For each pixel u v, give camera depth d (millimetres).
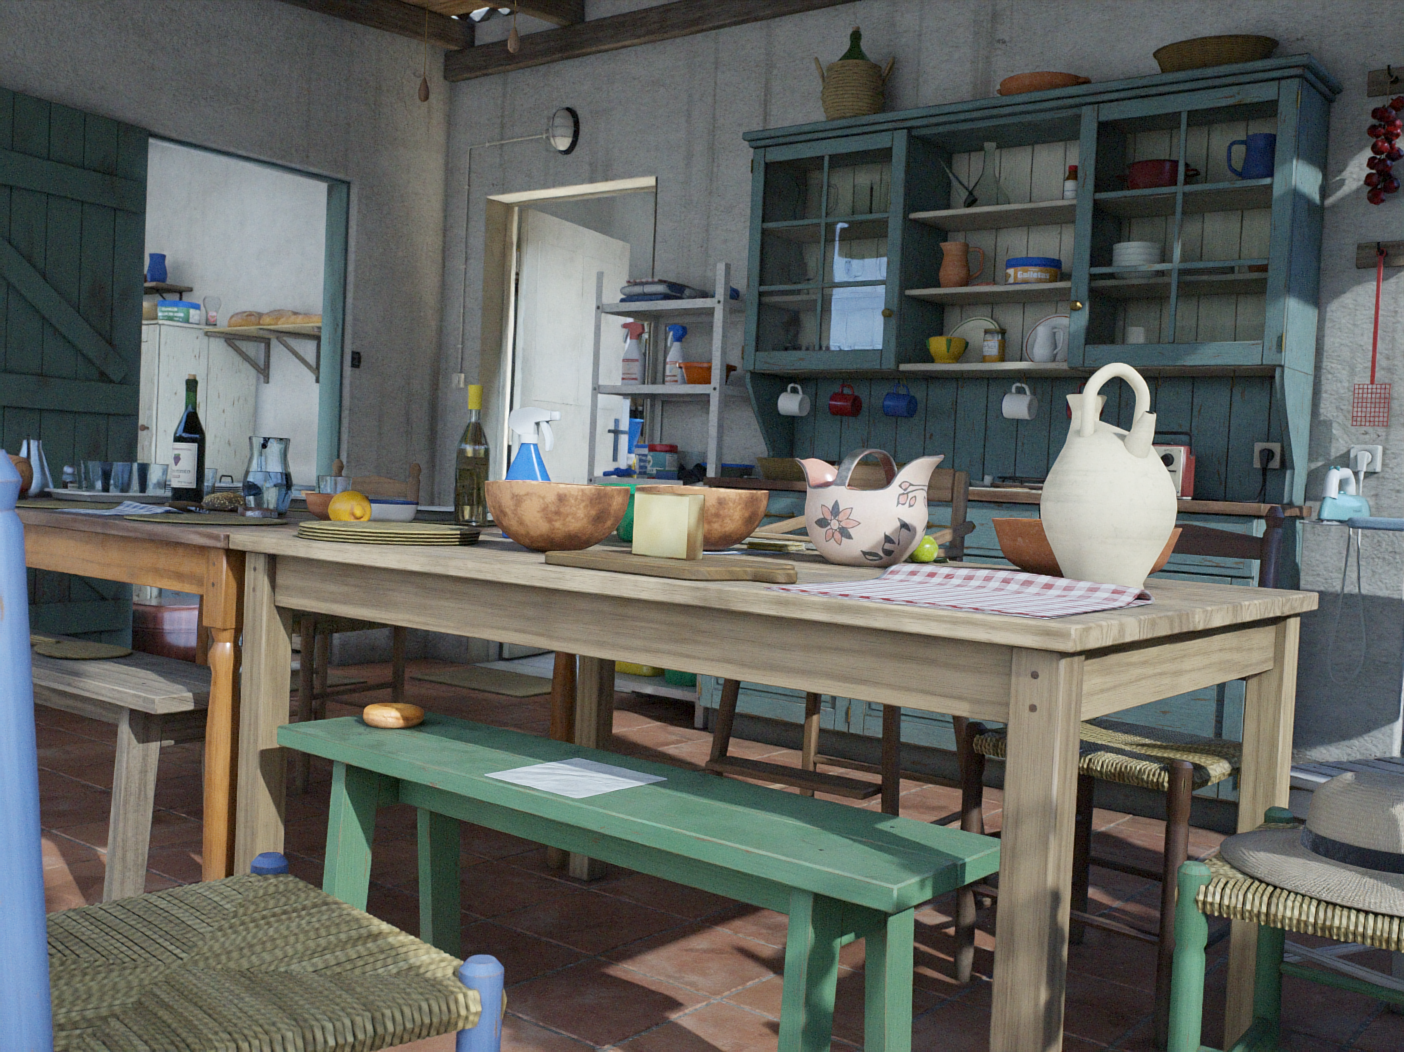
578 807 1803
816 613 1602
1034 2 4484
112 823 2533
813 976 1610
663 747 4480
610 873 3049
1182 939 1584
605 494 2131
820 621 1602
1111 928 2286
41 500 3242
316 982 1150
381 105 5898
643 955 2543
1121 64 4306
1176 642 1761
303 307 6869
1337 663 3914
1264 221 4024
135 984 1137
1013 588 1772
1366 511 3706
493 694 5349
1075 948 2699
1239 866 1636
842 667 1626
